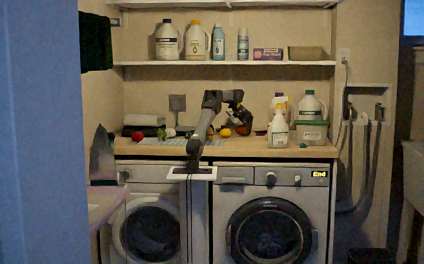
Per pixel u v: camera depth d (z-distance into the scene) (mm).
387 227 2891
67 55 382
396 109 2975
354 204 2884
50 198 353
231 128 3079
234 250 2487
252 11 2955
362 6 2678
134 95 3120
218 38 2878
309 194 2444
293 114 2870
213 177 2185
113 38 2889
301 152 2395
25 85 313
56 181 364
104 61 1388
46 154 346
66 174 383
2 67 292
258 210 2440
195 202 2247
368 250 2652
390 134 2789
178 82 3078
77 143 406
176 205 2495
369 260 2498
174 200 2491
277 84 3020
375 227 2897
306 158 2525
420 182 2552
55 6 356
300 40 2958
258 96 3045
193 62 2796
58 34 363
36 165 330
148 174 2504
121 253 2552
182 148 2461
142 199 2493
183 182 2244
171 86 3087
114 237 2540
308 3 2757
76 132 403
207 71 3048
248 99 3054
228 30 2990
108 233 2557
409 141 2896
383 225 2890
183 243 2303
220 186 2482
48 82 348
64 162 379
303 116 2817
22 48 307
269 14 2948
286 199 2461
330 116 2936
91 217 1544
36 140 330
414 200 2670
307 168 2418
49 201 351
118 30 2989
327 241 2559
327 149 2418
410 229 3102
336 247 2943
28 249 318
